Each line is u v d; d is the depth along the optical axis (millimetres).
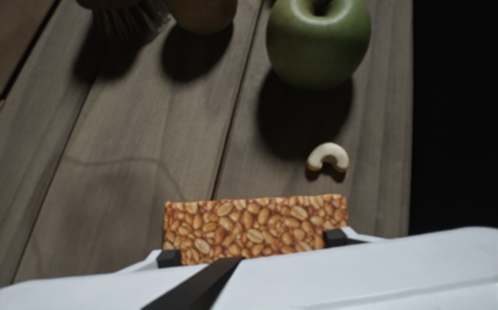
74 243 220
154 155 237
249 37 269
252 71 254
